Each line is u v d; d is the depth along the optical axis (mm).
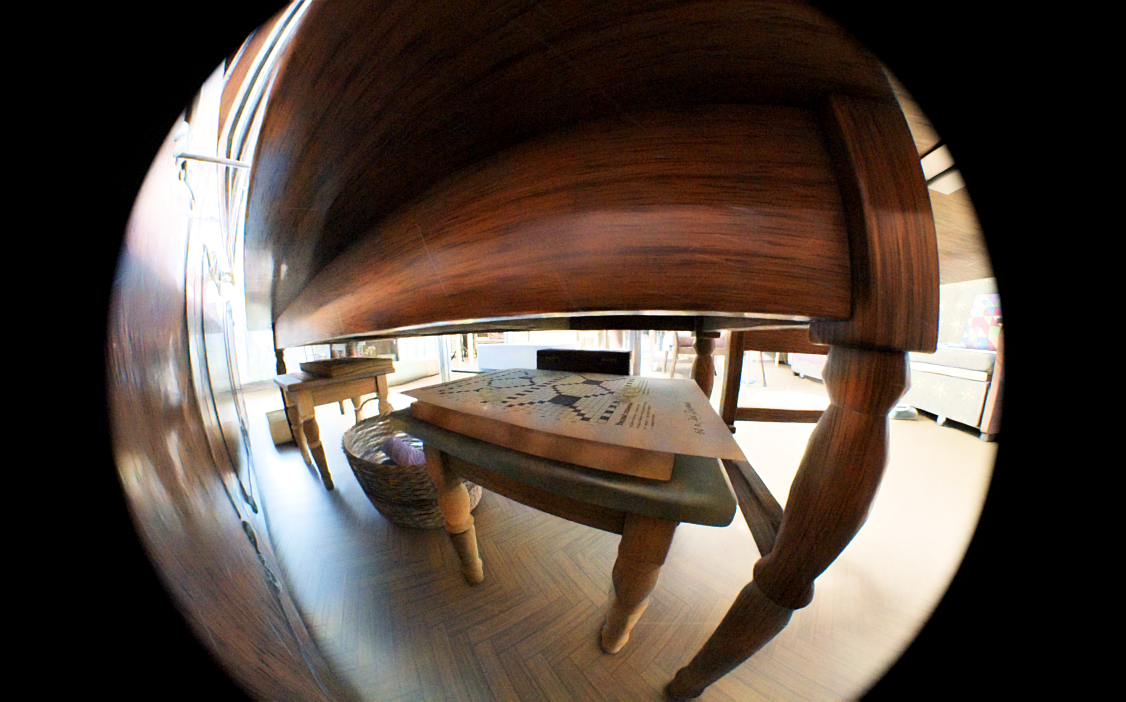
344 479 458
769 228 55
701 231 65
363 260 150
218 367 168
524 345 917
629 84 51
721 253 64
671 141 61
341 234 141
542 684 129
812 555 53
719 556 272
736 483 150
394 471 297
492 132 77
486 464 141
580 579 275
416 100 52
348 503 378
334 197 95
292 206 85
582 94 58
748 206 56
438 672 128
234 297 971
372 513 368
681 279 71
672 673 125
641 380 265
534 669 146
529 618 212
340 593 185
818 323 65
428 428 172
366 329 157
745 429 750
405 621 180
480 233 100
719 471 101
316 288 215
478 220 100
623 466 109
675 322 321
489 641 176
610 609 149
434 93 51
